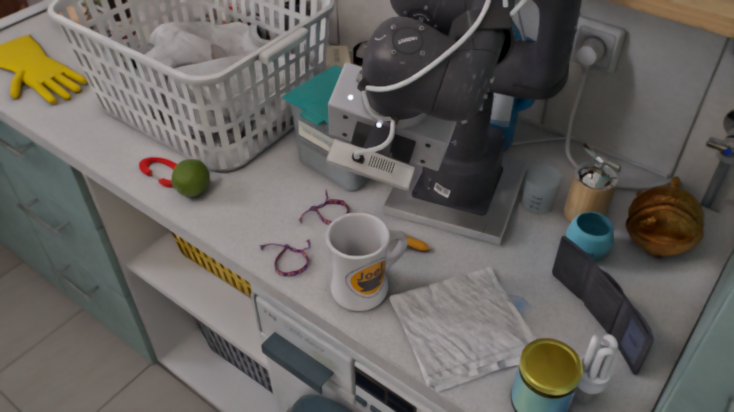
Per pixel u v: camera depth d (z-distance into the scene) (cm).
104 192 142.9
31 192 162.5
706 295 98.3
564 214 110.9
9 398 187.5
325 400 113.8
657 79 108.6
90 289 180.2
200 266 155.6
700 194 115.5
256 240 107.3
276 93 117.8
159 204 113.6
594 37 110.0
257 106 115.0
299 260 104.1
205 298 149.4
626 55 109.5
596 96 117.3
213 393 176.3
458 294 98.3
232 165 118.4
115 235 150.8
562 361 80.0
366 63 62.0
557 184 116.3
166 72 104.3
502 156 112.1
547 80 89.3
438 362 90.0
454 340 92.5
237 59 120.3
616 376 88.6
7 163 161.2
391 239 94.5
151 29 139.3
